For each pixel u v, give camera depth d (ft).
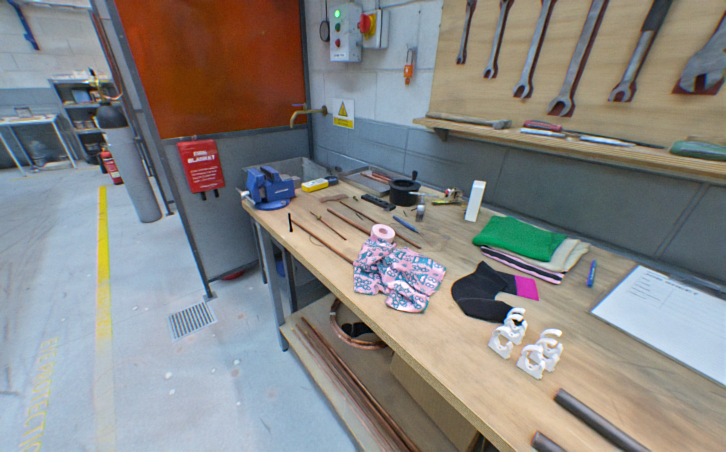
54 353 4.864
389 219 3.077
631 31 2.077
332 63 4.925
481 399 1.379
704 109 1.928
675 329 1.745
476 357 1.583
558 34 2.403
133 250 7.693
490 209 3.449
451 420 2.885
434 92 3.486
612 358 1.581
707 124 1.938
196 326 5.395
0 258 7.337
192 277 6.689
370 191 3.684
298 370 4.607
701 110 1.940
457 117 3.091
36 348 4.953
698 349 1.618
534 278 2.198
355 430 3.220
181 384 4.392
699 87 1.916
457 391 1.413
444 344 1.658
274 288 4.155
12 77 13.124
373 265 2.227
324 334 4.402
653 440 1.227
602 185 2.533
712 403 1.366
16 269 6.932
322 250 2.533
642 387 1.435
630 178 2.373
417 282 2.122
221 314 5.668
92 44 14.294
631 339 1.695
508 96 2.852
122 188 11.802
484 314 1.805
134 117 8.020
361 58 4.350
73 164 13.956
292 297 5.168
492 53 2.815
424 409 3.189
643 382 1.458
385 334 1.749
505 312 1.750
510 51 2.718
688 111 1.985
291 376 4.515
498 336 1.710
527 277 2.208
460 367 1.528
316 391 4.304
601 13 2.167
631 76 2.093
